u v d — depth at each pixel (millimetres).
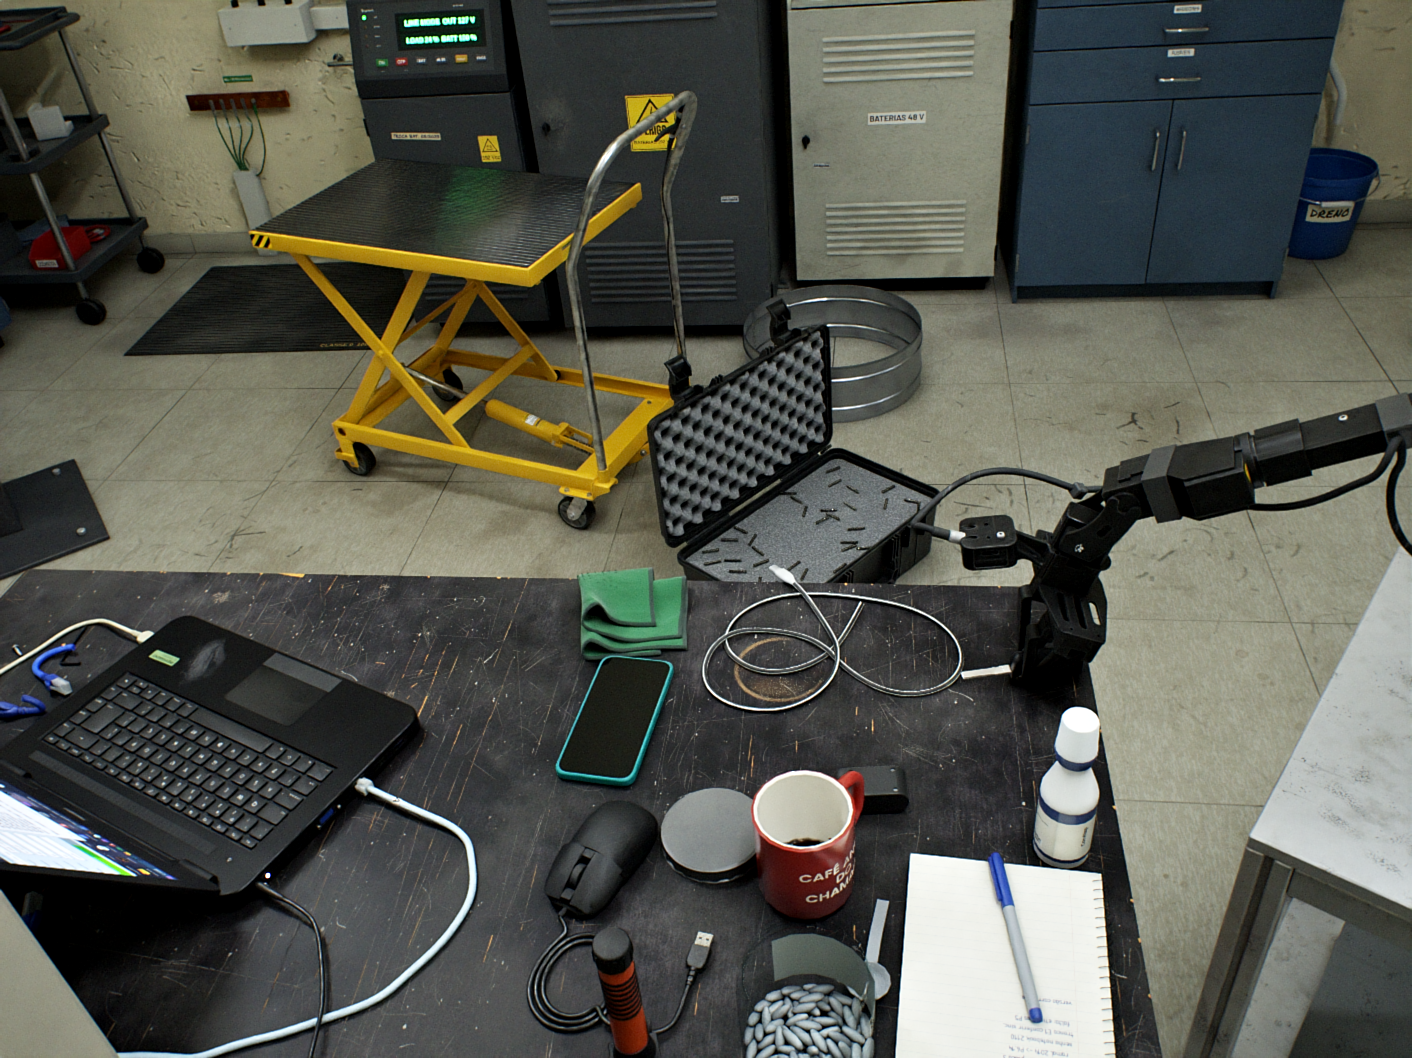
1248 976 1106
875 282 3465
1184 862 1831
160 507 2866
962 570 2434
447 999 906
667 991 896
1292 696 2086
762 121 2959
